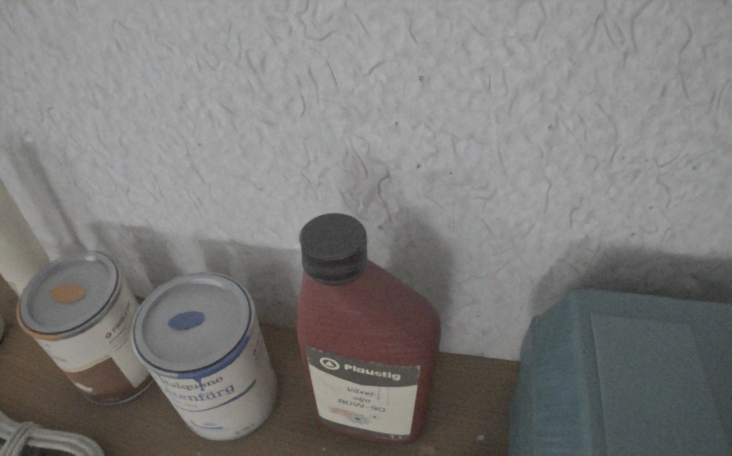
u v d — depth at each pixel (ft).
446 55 0.867
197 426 1.235
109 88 1.067
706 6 0.691
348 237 0.869
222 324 1.134
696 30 0.721
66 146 1.235
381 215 1.174
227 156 1.143
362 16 0.847
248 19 0.890
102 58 1.010
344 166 1.095
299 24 0.880
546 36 0.799
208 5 0.882
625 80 0.816
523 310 1.310
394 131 1.005
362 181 1.114
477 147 0.990
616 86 0.829
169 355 1.065
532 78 0.860
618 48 0.780
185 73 1.002
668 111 0.834
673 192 0.951
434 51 0.867
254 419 1.284
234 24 0.902
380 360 0.970
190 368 1.028
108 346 1.207
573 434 0.758
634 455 0.688
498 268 1.217
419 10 0.818
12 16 0.969
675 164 0.906
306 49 0.914
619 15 0.740
